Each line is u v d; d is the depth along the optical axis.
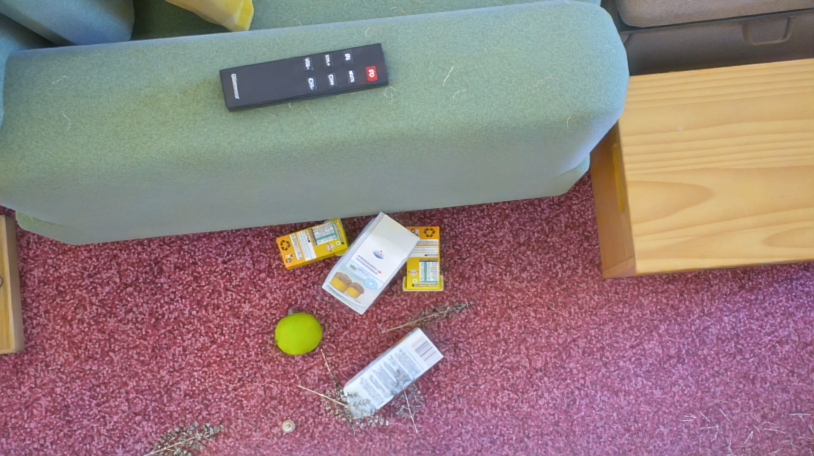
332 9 1.301
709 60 1.602
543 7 1.132
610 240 1.593
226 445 1.639
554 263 1.679
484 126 1.118
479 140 1.139
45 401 1.648
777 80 1.446
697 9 1.364
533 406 1.648
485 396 1.650
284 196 1.317
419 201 1.477
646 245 1.414
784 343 1.662
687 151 1.432
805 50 1.611
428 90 1.102
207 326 1.665
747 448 1.640
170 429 1.640
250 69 1.082
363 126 1.107
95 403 1.648
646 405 1.648
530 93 1.108
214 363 1.656
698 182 1.426
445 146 1.143
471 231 1.686
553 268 1.678
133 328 1.664
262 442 1.639
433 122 1.110
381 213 1.551
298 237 1.641
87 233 1.473
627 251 1.482
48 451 1.638
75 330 1.664
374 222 1.541
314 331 1.614
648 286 1.674
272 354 1.658
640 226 1.417
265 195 1.296
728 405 1.649
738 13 1.376
